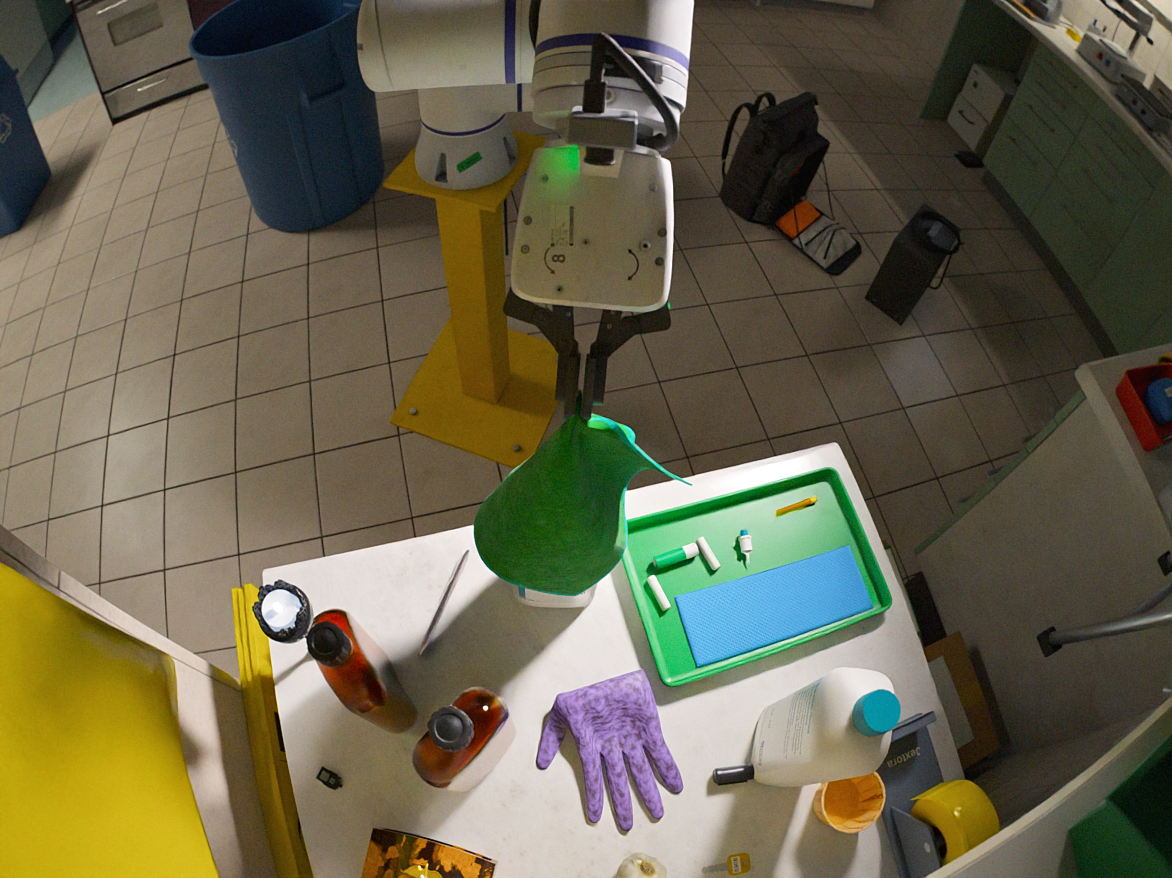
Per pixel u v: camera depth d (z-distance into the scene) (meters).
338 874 0.558
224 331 1.957
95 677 0.334
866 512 0.790
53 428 1.746
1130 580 0.907
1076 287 2.277
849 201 2.444
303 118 1.764
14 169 2.048
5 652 0.249
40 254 2.129
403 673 0.667
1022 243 2.482
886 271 2.037
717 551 0.752
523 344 1.973
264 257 2.115
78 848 0.246
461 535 0.744
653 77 0.359
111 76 2.330
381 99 2.594
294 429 1.808
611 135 0.319
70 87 2.881
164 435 1.768
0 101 1.778
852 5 3.417
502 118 1.118
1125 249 1.896
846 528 0.775
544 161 0.396
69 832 0.246
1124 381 0.895
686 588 0.730
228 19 1.705
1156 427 0.902
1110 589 0.960
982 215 2.534
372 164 2.158
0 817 0.194
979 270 2.345
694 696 0.677
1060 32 1.950
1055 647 0.659
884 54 3.225
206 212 2.227
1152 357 0.992
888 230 2.385
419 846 0.552
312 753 0.617
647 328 0.440
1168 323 1.772
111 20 2.064
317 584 0.704
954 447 1.931
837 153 2.604
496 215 1.364
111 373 1.859
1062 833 0.239
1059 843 0.237
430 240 2.173
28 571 0.393
